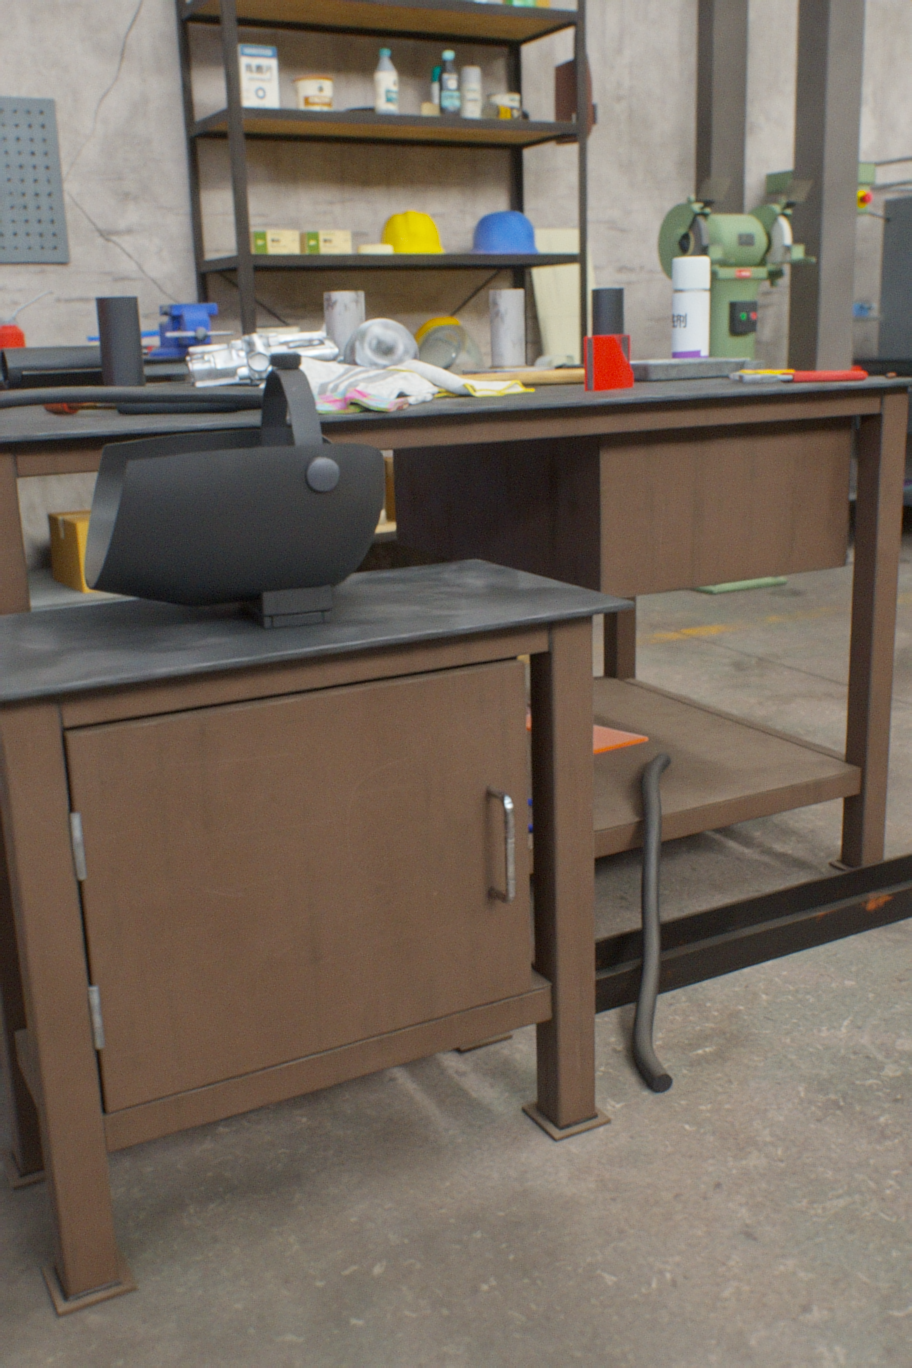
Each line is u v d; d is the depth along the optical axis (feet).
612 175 16.262
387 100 13.425
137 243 13.816
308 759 4.153
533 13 13.784
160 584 4.053
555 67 14.853
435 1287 4.181
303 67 14.244
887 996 5.881
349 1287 4.192
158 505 3.894
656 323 16.998
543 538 6.592
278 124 13.485
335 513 4.063
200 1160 4.860
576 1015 4.871
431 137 14.731
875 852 7.163
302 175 14.478
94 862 3.896
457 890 4.516
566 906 4.746
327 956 4.330
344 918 4.331
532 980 4.859
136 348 6.426
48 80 13.106
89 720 3.816
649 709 8.210
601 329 8.035
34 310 13.481
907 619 13.124
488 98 14.962
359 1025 4.443
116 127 13.489
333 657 4.135
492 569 5.162
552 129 14.155
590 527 6.213
